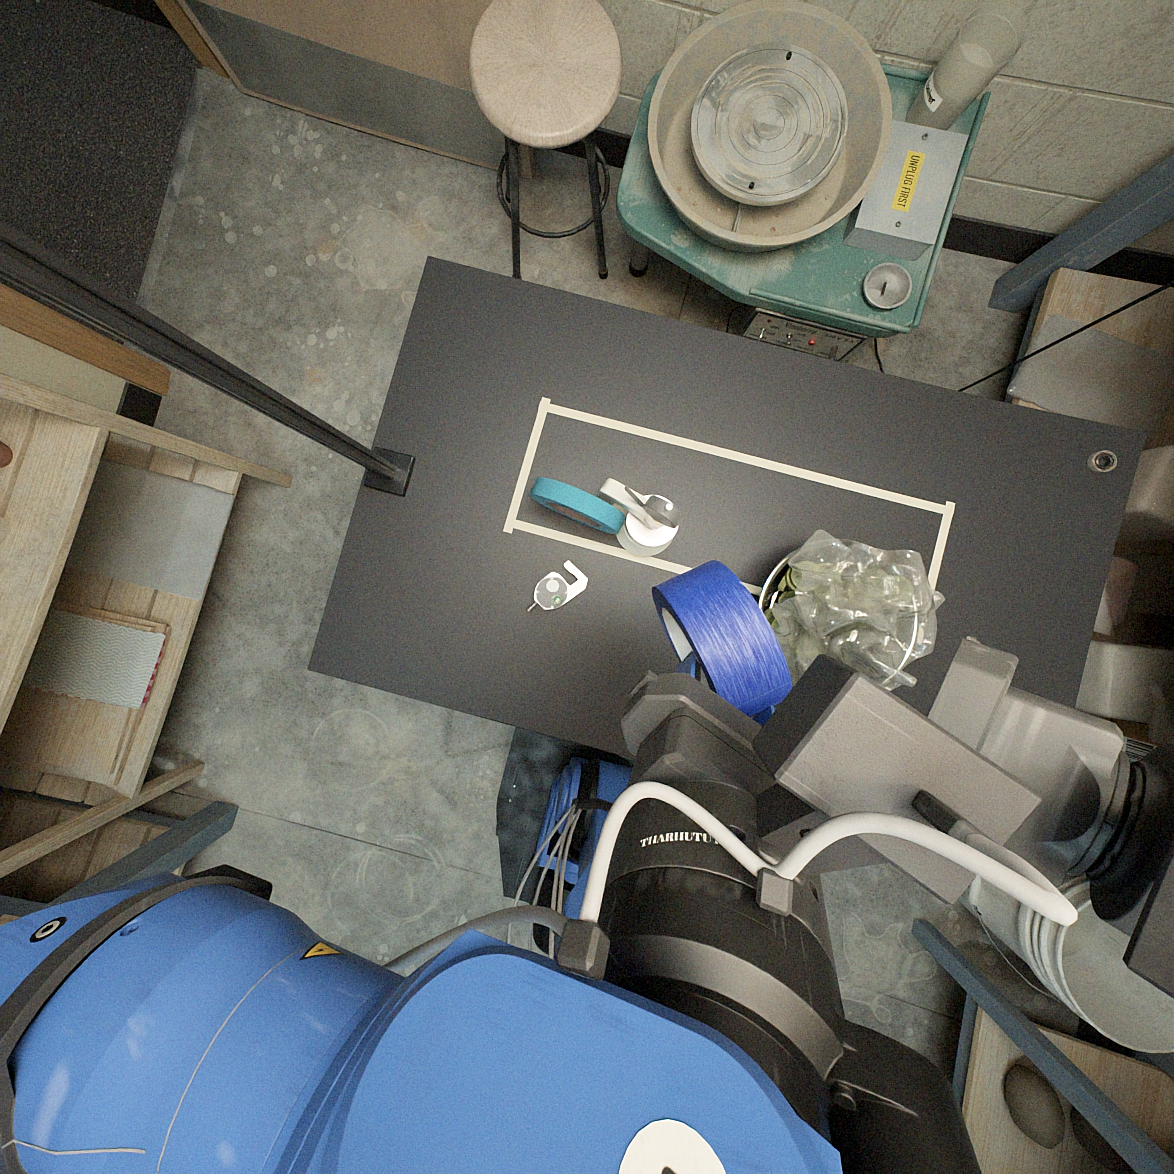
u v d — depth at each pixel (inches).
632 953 6.09
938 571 27.53
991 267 57.45
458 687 27.36
